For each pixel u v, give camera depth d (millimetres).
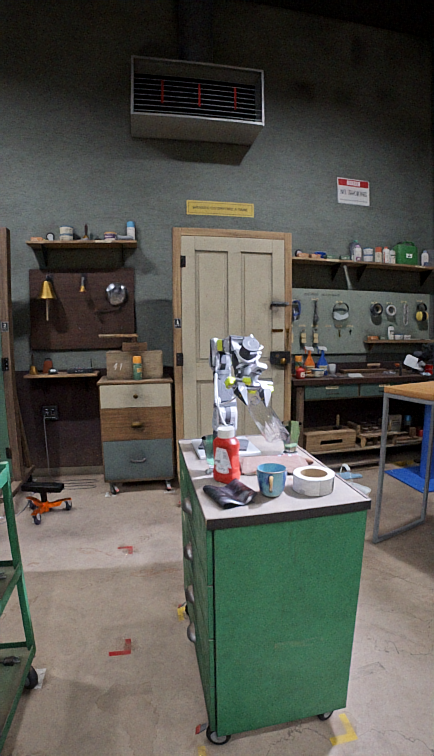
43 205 3176
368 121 3659
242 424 3249
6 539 2323
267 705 1048
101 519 2658
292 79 3458
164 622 1659
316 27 3439
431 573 1949
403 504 2818
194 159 3381
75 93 3103
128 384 3000
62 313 3301
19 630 1561
